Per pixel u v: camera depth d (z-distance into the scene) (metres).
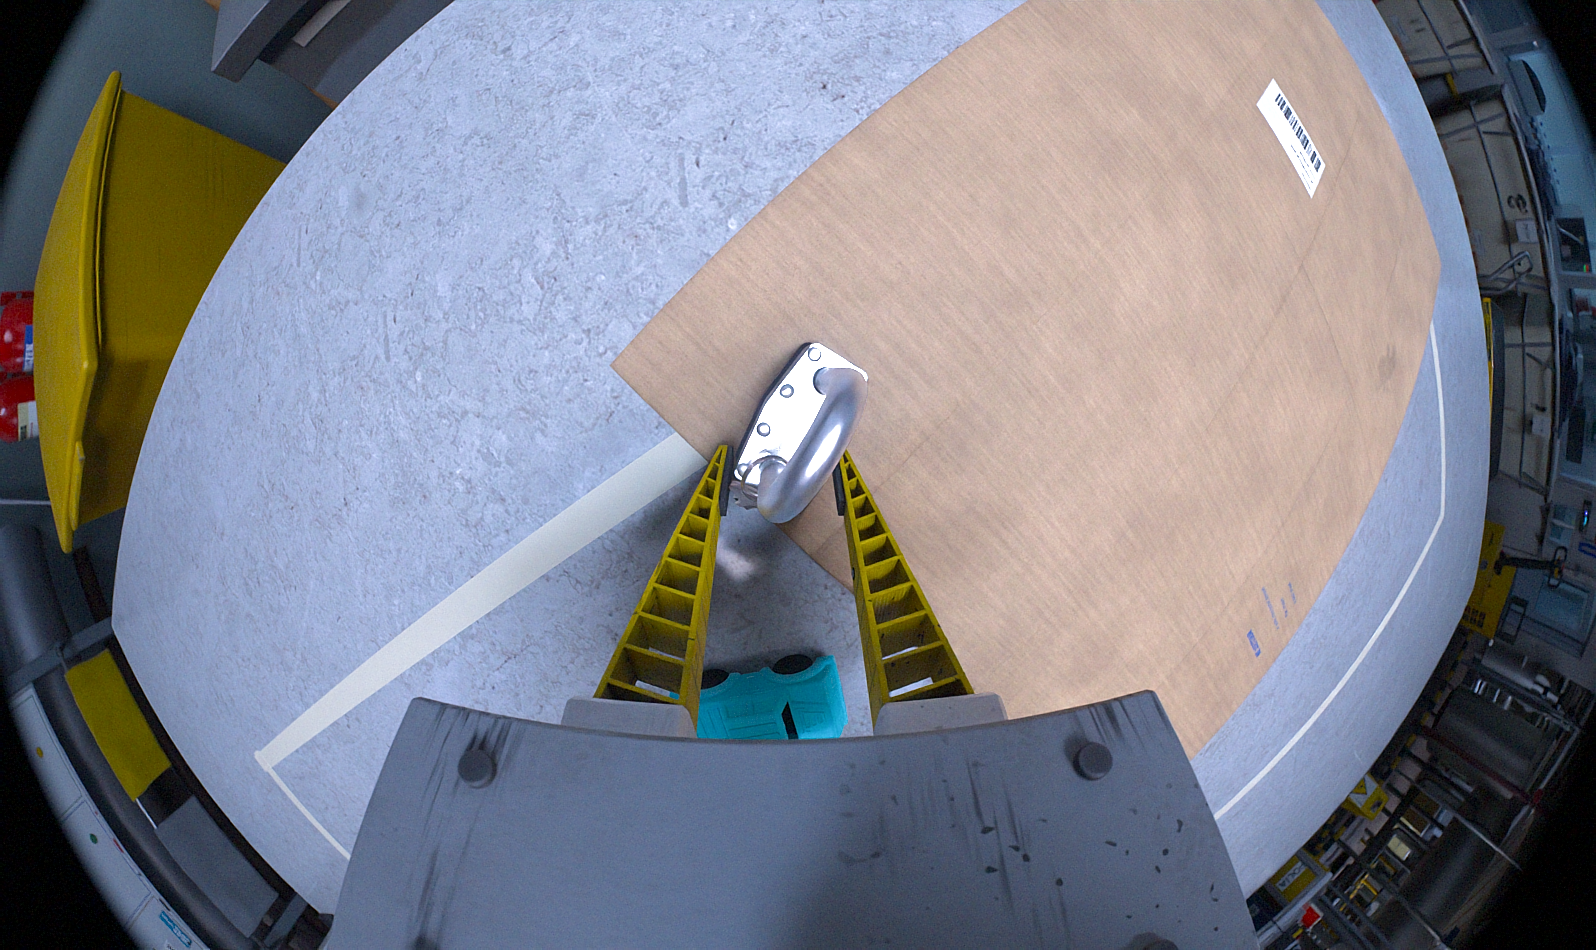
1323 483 0.231
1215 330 0.209
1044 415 0.207
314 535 0.192
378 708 0.207
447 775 0.051
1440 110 0.954
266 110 0.471
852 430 0.104
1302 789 0.305
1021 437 0.207
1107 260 0.200
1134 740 0.059
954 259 0.195
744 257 0.189
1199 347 0.209
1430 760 2.710
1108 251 0.199
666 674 0.103
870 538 0.138
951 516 0.209
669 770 0.058
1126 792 0.052
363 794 0.216
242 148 0.408
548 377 0.193
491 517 0.199
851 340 0.197
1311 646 0.259
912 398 0.201
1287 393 0.218
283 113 0.517
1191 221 0.200
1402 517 0.258
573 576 0.205
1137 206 0.197
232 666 0.196
